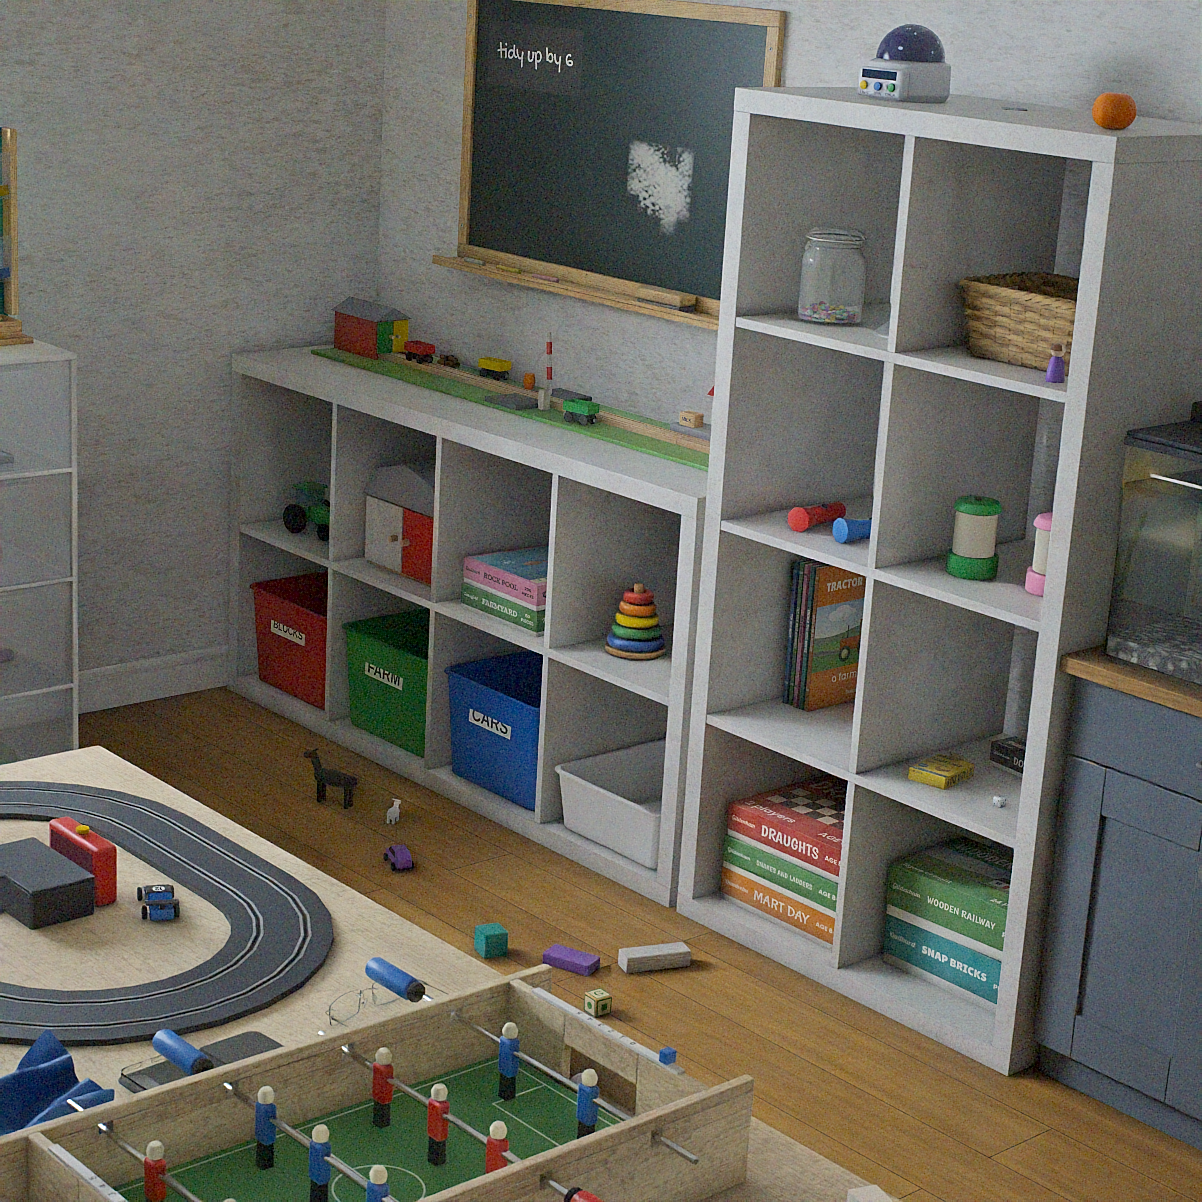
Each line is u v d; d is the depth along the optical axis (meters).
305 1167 2.224
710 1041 3.799
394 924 2.839
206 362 5.135
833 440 4.197
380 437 4.964
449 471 4.651
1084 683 3.551
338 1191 2.187
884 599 3.840
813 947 4.081
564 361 4.935
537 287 4.833
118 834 3.038
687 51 4.516
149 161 4.921
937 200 3.684
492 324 5.096
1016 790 3.872
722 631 4.128
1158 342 3.520
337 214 5.268
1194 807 3.433
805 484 4.177
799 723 4.135
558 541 4.409
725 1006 3.925
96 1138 2.145
